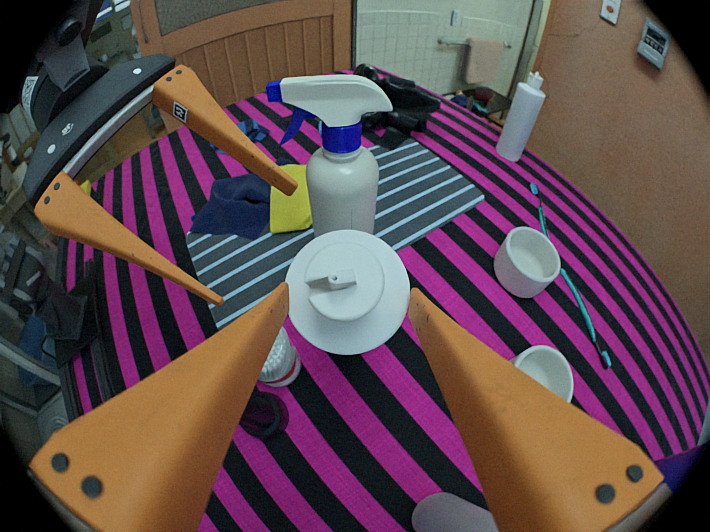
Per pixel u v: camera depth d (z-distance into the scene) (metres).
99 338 0.305
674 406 0.243
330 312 0.104
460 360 0.071
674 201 0.370
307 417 0.294
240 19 0.690
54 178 0.079
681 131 0.263
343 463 0.266
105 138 0.109
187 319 0.350
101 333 0.318
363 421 0.293
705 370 0.258
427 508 0.208
